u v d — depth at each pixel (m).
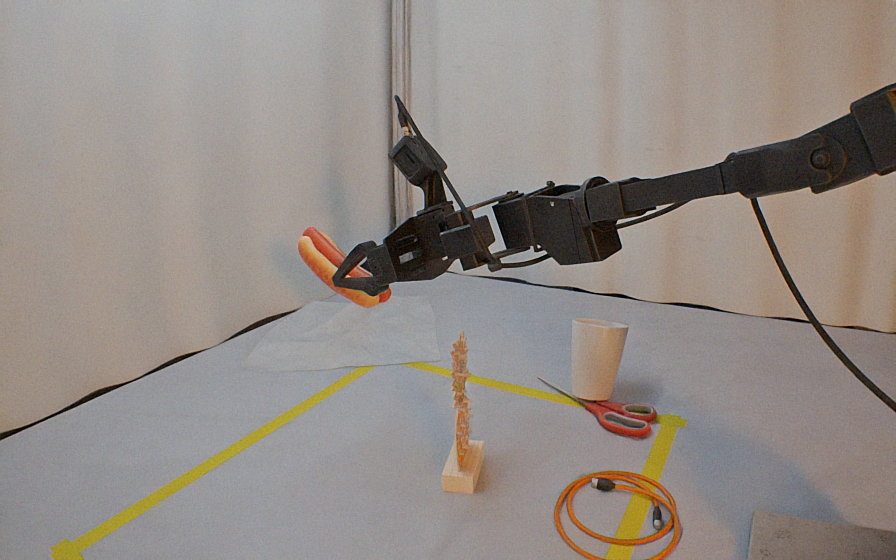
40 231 0.592
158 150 0.763
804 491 0.539
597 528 0.504
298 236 1.066
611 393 0.776
